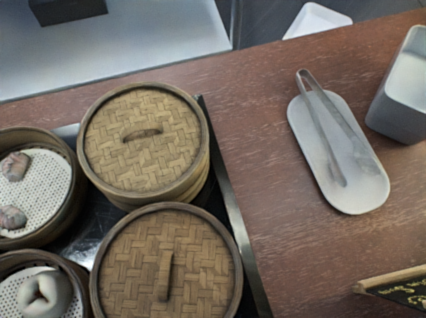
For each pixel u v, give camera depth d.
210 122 0.612
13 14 1.579
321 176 0.613
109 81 0.698
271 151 0.640
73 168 0.514
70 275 0.460
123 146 0.481
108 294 0.415
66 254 0.528
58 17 1.526
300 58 0.718
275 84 0.695
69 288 0.476
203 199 0.559
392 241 0.578
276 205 0.602
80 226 0.544
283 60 0.717
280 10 1.889
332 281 0.555
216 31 1.541
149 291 0.410
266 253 0.571
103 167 0.475
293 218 0.593
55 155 0.572
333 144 0.638
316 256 0.569
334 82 0.696
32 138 0.564
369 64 0.713
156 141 0.483
